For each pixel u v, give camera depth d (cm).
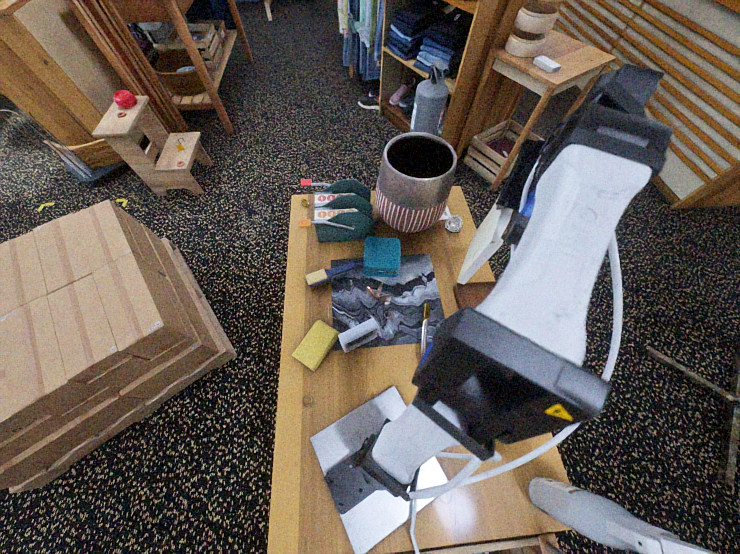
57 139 170.5
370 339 60.4
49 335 91.2
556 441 32.8
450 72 180.0
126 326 93.0
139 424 121.6
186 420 122.7
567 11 264.8
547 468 50.3
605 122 21.5
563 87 142.5
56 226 114.2
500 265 166.4
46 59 148.6
